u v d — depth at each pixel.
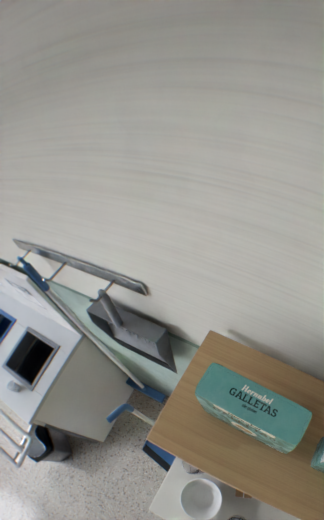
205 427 0.477
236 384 0.380
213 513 0.827
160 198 0.305
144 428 1.863
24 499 1.670
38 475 1.734
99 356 1.428
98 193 0.333
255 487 0.445
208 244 0.352
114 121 0.211
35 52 0.124
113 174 0.289
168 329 0.717
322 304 0.358
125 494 1.716
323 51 0.105
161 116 0.195
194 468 0.755
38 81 0.161
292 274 0.335
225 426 0.477
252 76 0.139
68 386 1.278
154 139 0.224
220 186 0.256
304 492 0.441
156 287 0.533
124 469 1.770
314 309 0.376
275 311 0.426
